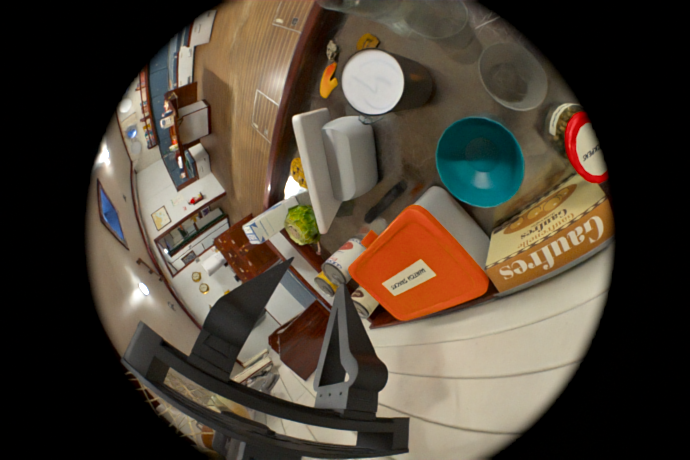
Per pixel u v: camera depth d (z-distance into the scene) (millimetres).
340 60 287
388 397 291
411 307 376
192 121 2374
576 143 88
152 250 2705
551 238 156
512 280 217
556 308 155
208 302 2881
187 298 2728
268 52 1301
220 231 4915
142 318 866
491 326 248
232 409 175
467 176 274
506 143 205
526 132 187
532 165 205
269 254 3321
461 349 265
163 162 3503
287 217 496
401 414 229
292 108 391
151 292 1465
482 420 125
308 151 271
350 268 423
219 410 153
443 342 324
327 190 348
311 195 306
